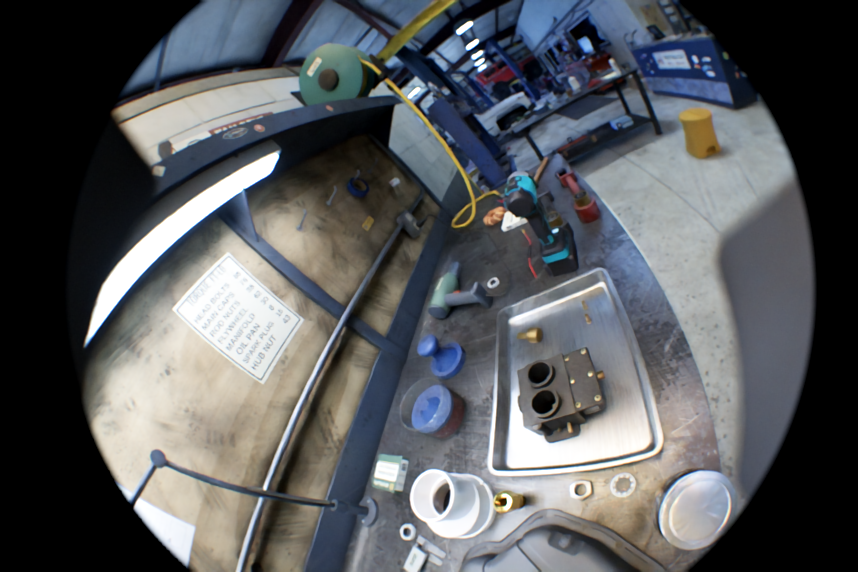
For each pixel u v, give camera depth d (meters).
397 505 0.394
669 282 1.029
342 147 0.908
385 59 2.308
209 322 0.374
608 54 2.848
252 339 0.443
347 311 0.651
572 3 2.515
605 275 0.407
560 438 0.301
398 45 2.143
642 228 1.386
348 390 0.585
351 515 0.412
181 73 1.112
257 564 0.192
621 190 1.775
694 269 0.924
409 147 1.470
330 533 0.349
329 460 0.459
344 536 0.366
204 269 0.393
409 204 1.140
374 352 0.697
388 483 0.428
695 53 0.835
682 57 1.080
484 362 0.542
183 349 0.309
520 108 5.332
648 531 0.125
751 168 0.688
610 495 0.198
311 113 0.494
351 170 0.904
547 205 0.719
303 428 0.452
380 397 0.641
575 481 0.237
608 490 0.205
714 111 1.136
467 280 0.838
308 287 0.594
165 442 0.204
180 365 0.293
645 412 0.240
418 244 1.073
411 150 1.477
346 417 0.547
